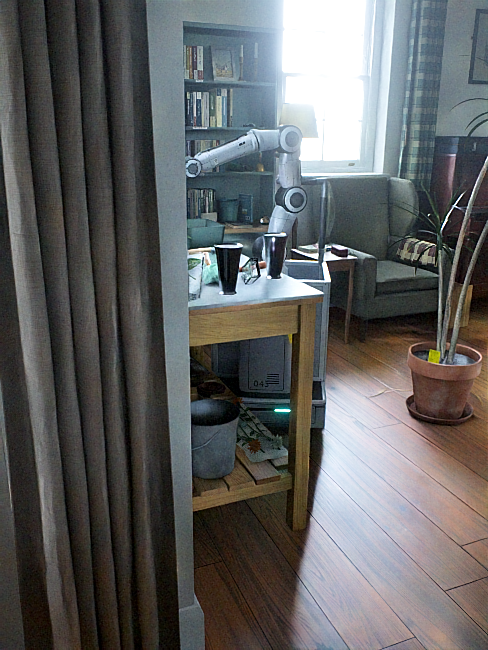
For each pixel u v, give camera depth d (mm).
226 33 3837
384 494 2325
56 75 960
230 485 1945
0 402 1231
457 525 2143
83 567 1201
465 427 2869
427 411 2934
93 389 1098
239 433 2281
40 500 1153
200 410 2083
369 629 1687
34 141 966
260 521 2155
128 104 978
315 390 2818
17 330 1156
